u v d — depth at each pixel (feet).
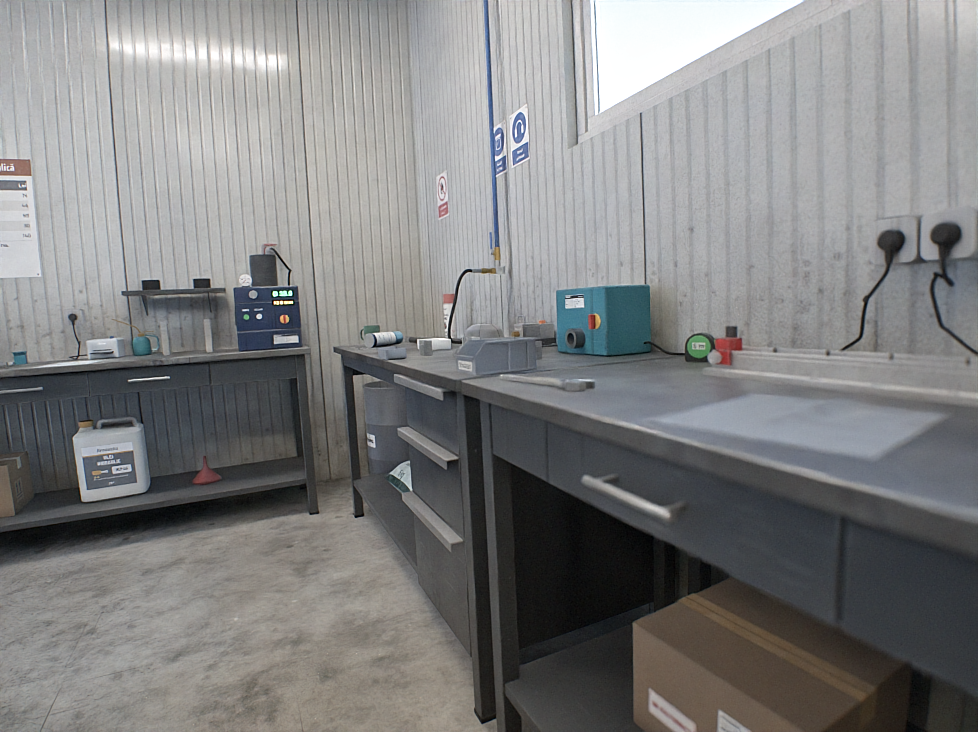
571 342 5.306
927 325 3.146
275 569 7.183
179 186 9.555
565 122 6.384
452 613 4.720
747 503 1.774
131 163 9.199
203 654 5.333
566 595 4.754
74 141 8.803
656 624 3.284
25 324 8.702
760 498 1.726
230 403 10.201
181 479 9.294
